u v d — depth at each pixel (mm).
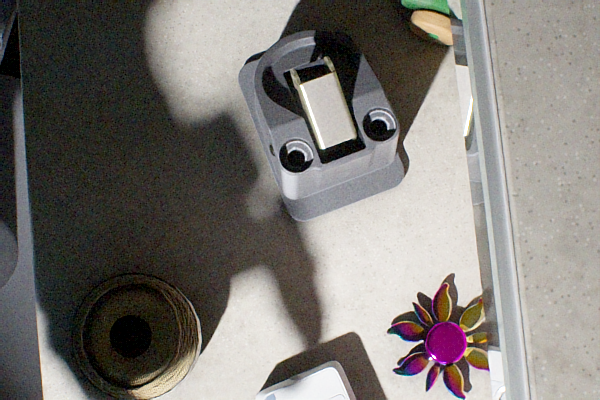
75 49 779
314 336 757
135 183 768
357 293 761
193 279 760
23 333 1592
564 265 405
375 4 786
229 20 783
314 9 785
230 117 775
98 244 762
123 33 781
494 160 421
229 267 762
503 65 414
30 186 767
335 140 698
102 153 770
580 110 412
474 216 769
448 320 760
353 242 765
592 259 406
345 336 758
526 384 402
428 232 767
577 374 400
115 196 767
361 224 767
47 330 754
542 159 410
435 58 782
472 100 779
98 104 774
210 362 754
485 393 754
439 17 752
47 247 761
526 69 414
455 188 771
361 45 783
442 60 782
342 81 720
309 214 759
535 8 417
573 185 409
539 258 405
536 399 399
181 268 761
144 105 775
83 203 766
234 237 764
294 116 702
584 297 404
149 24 782
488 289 763
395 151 747
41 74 776
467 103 779
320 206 760
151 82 777
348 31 784
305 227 766
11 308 1596
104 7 783
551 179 409
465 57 783
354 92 705
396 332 749
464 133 776
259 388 752
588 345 402
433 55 783
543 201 408
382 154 728
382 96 703
